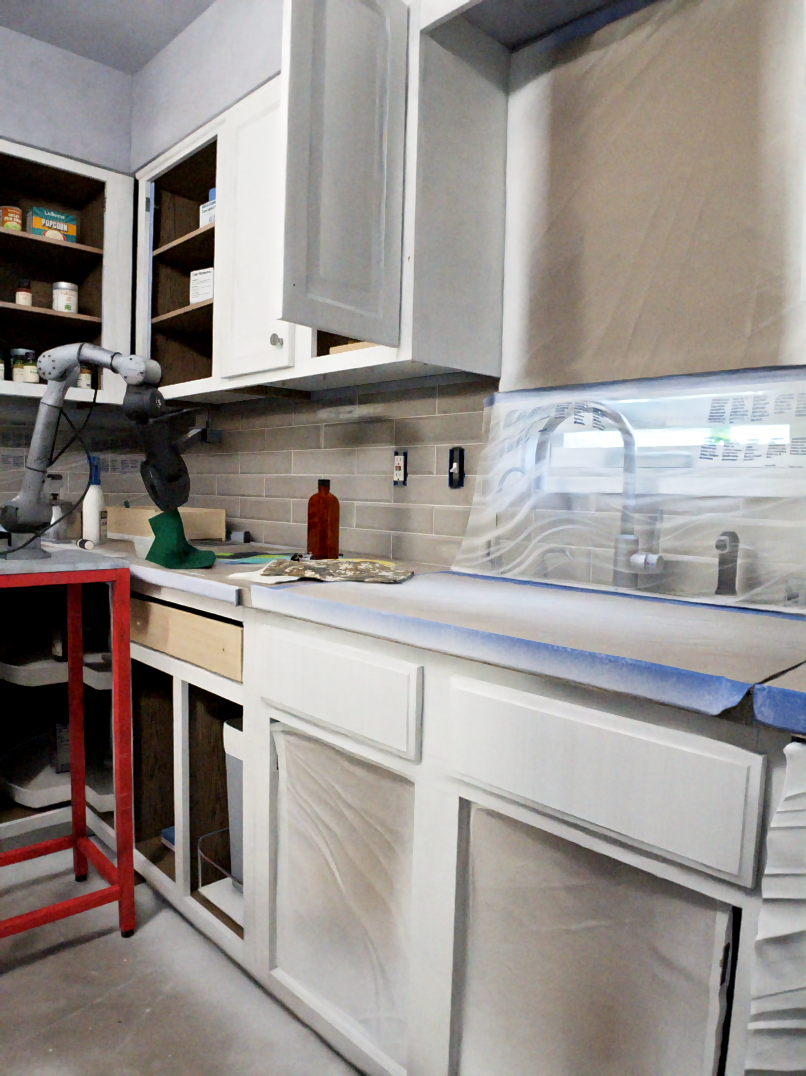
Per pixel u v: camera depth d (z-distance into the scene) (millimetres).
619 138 1449
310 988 1374
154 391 1571
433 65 1505
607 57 1463
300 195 1296
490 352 1691
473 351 1649
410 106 1495
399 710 1108
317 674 1251
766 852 742
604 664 838
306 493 2283
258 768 1432
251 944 1476
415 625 1057
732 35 1274
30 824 2058
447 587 1461
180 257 2414
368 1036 1253
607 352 1493
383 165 1465
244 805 1474
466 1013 1088
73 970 1605
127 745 1710
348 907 1340
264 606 1342
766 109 1240
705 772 769
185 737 1668
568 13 1530
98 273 2505
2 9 2013
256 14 1853
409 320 1516
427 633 1042
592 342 1517
